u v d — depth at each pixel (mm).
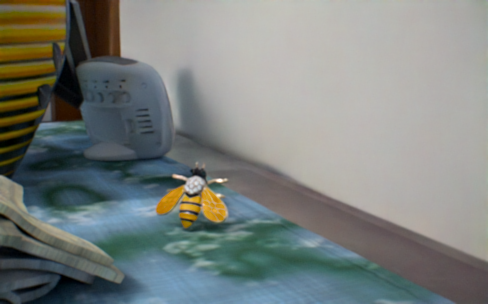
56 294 276
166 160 582
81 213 409
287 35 569
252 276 296
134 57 1059
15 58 409
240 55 666
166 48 895
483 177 362
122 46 1131
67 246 262
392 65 434
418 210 421
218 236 357
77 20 639
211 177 515
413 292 270
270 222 382
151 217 398
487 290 272
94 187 479
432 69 396
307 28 535
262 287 282
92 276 283
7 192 352
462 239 382
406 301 261
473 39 359
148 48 978
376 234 359
